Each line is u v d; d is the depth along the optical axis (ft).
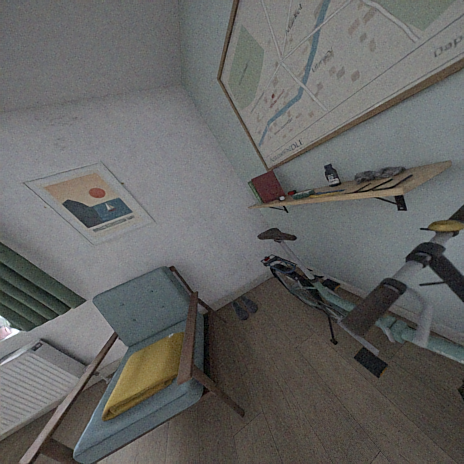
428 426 1.791
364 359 2.089
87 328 3.987
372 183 1.519
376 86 1.340
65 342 3.864
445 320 2.303
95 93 3.381
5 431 3.367
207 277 4.933
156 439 2.596
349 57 1.357
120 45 2.724
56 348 3.817
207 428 2.487
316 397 2.355
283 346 3.244
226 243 5.004
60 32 2.293
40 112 3.198
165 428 2.690
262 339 3.566
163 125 3.976
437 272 1.023
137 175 3.925
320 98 1.728
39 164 3.293
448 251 1.721
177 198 4.320
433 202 1.557
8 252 3.010
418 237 1.873
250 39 1.919
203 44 2.605
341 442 1.907
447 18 0.937
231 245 5.074
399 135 1.445
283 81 1.927
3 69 2.443
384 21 1.111
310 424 2.131
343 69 1.435
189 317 3.047
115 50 2.767
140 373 2.438
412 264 0.946
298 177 2.827
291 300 4.334
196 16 2.365
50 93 3.036
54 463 2.817
